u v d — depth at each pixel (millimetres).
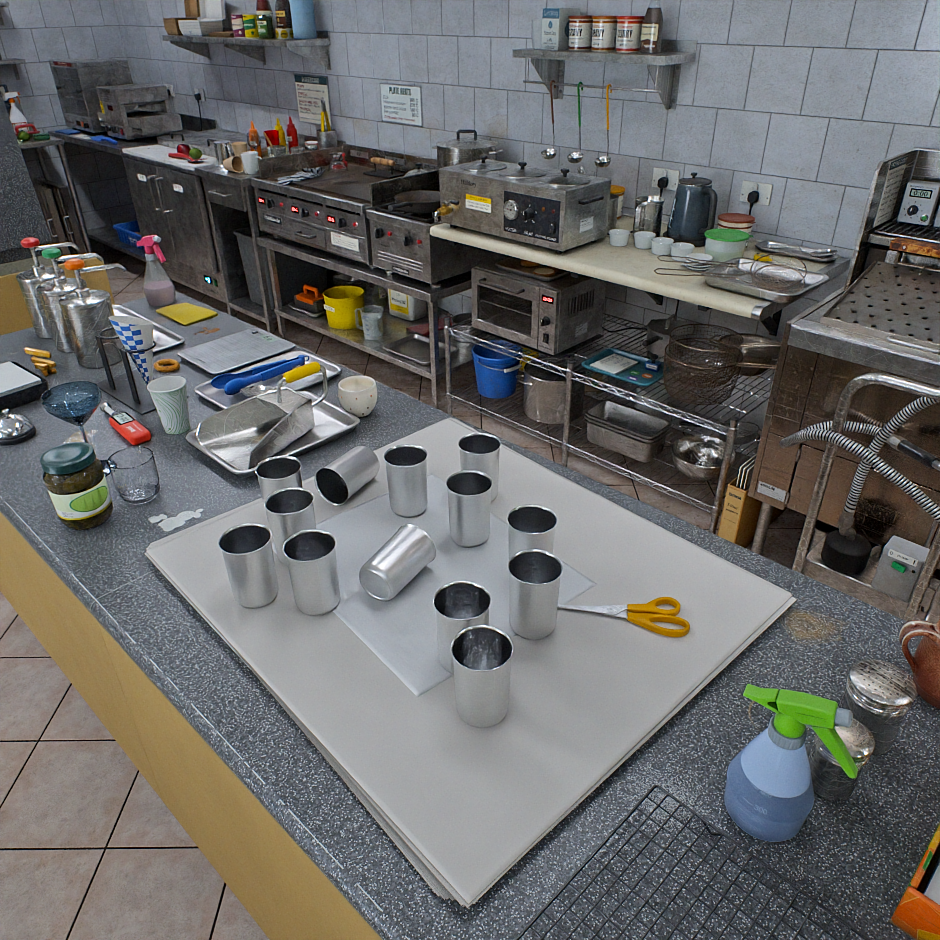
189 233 4474
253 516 1351
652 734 948
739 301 2282
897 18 2278
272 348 1998
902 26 2277
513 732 949
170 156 4390
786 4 2468
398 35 3669
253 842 1155
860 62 2388
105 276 3092
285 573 1216
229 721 989
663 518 1363
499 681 910
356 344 3821
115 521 1371
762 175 2733
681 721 982
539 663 1047
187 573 1218
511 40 3240
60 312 1968
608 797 890
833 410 2118
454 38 3444
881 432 1901
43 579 1573
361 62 3914
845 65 2419
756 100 2647
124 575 1242
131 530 1348
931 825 856
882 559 2008
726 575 1201
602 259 2659
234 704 1013
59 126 5426
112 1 5384
